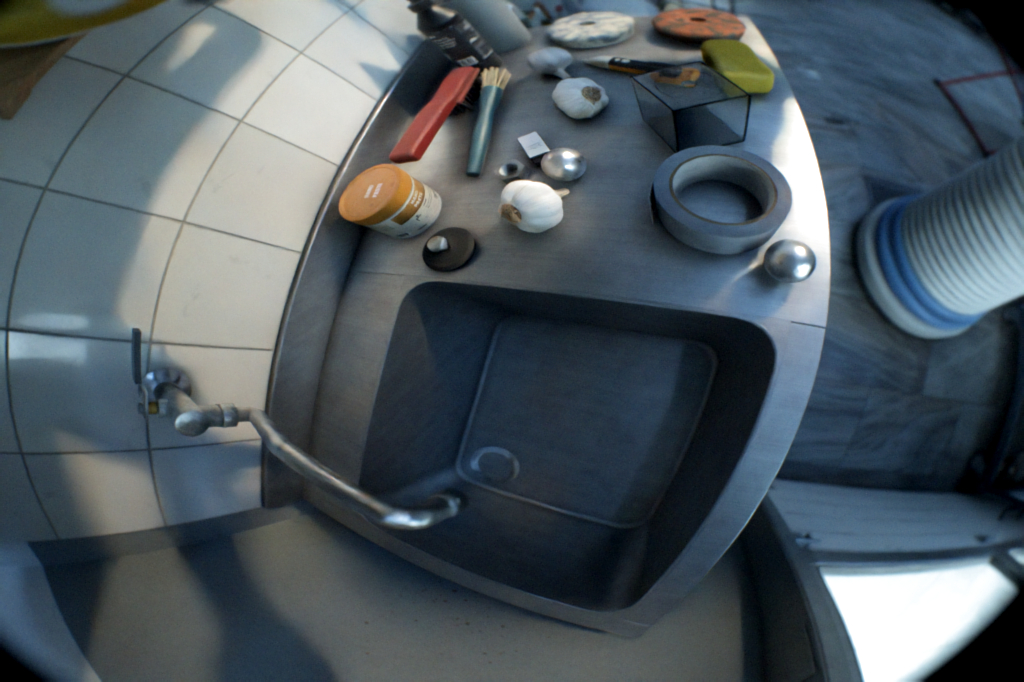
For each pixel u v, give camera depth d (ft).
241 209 0.989
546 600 0.828
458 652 0.658
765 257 0.685
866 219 2.164
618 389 1.553
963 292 1.076
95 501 0.584
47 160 0.363
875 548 0.827
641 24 0.948
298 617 0.692
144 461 0.794
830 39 1.908
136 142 0.581
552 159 0.931
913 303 1.682
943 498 1.061
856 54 1.731
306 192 1.184
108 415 0.696
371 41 1.052
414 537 1.176
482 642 0.732
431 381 1.539
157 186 0.709
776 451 0.658
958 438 1.323
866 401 2.197
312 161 1.150
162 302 0.840
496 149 1.196
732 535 0.645
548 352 1.741
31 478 0.391
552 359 1.725
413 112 1.433
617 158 0.973
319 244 1.283
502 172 1.122
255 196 1.015
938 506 0.967
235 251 1.022
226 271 1.014
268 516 1.290
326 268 1.344
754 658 0.391
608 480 1.487
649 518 1.336
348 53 1.007
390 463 1.418
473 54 1.139
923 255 1.412
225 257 0.996
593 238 0.984
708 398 1.340
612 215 0.964
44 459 0.459
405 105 1.373
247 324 1.131
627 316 1.166
